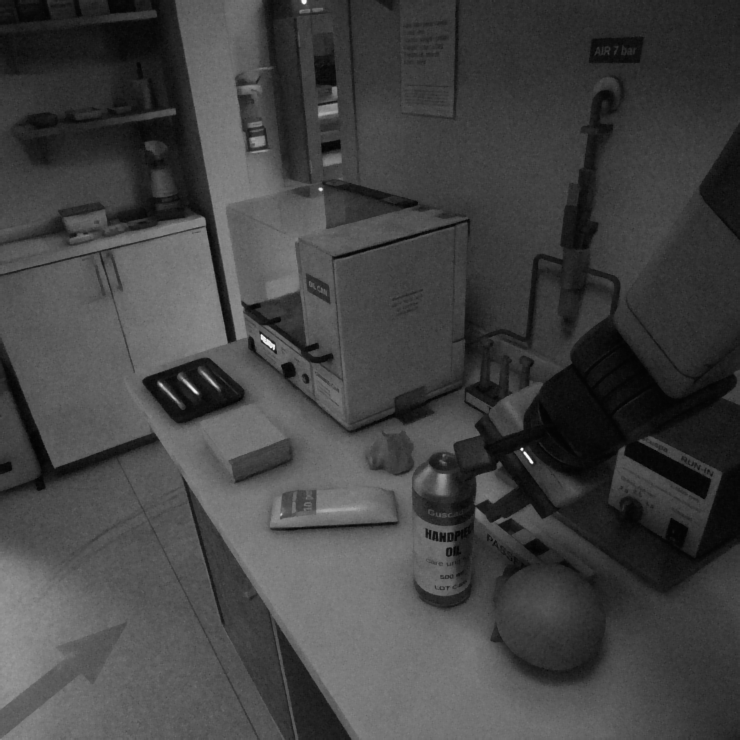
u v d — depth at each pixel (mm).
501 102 961
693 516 684
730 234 242
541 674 617
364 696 615
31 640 1822
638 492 740
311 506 821
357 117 1305
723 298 262
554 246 965
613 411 396
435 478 616
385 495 838
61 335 2212
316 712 1225
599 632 553
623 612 668
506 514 551
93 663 1733
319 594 730
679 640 633
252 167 2589
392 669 637
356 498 823
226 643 1747
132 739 1533
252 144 2463
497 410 497
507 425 493
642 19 737
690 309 286
